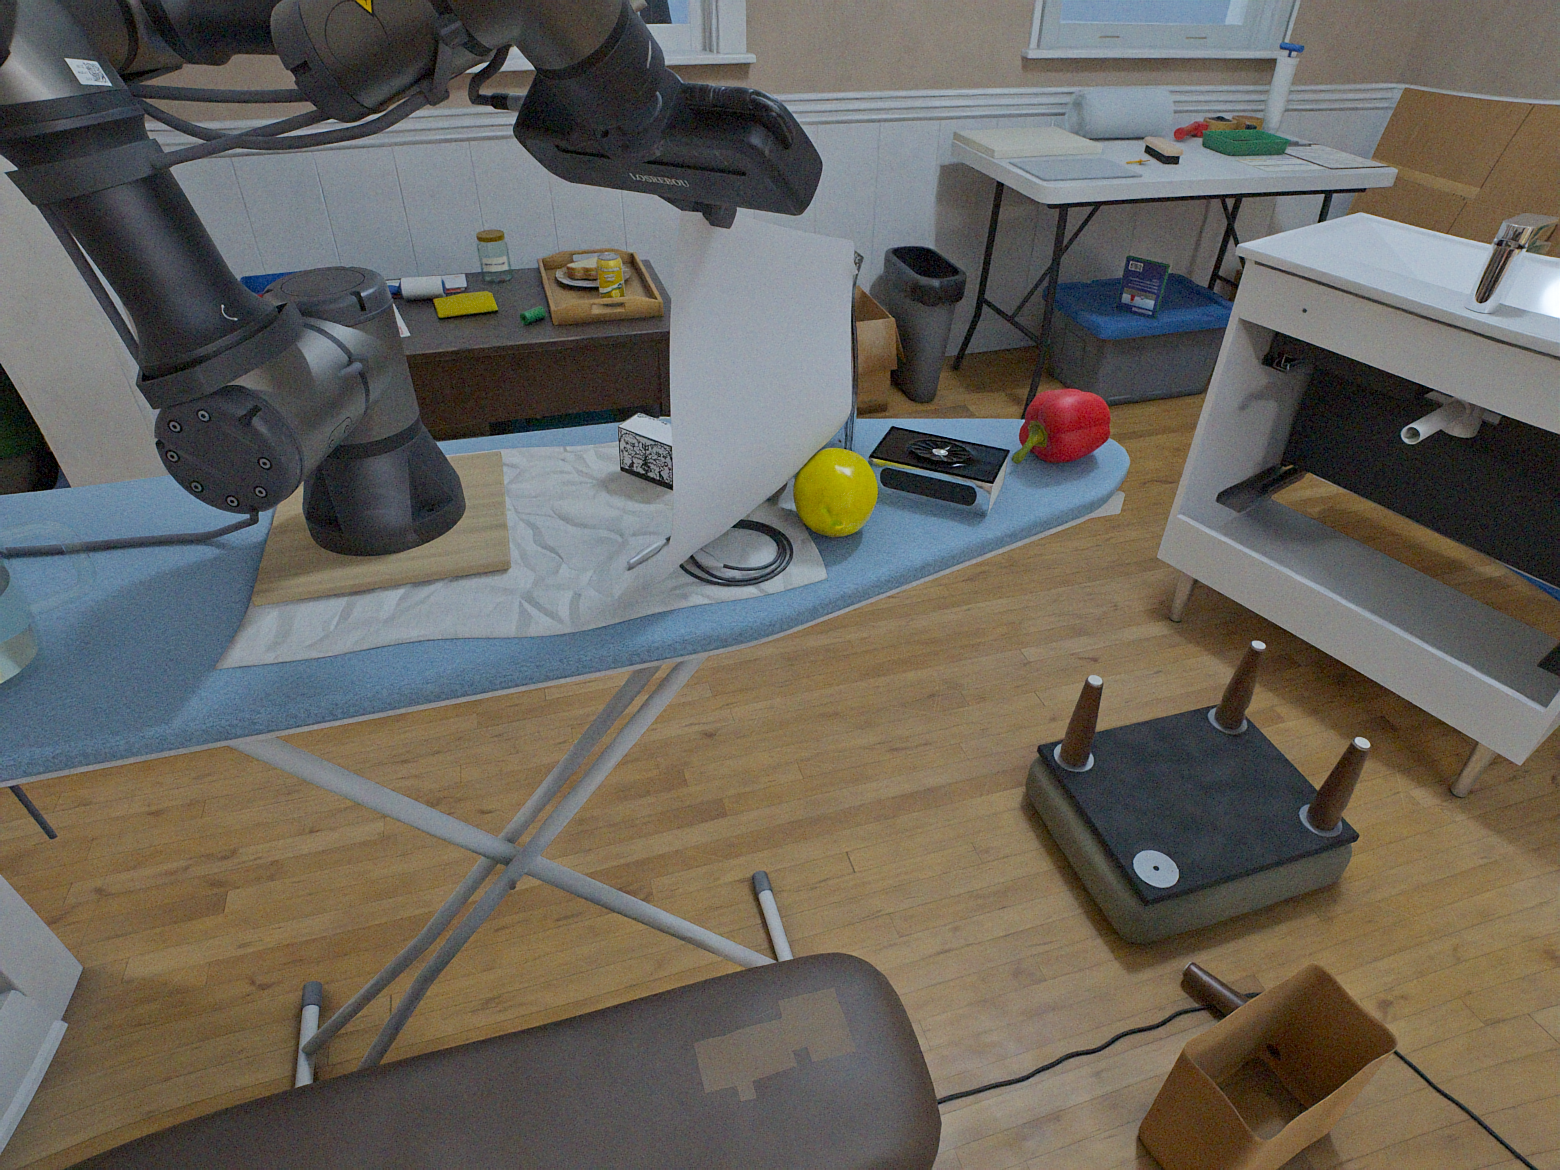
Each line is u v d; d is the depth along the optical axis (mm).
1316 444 2077
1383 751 1831
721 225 647
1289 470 2165
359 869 1565
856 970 793
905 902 1535
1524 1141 1264
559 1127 674
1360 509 2568
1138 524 2481
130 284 537
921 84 2829
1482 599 2244
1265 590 1881
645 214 2793
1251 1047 1319
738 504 748
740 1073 712
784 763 1770
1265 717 1902
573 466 911
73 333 1869
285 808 1664
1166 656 2049
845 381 815
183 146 2331
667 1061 716
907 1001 1399
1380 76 3285
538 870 1079
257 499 599
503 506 826
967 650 2049
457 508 800
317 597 733
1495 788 1757
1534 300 1625
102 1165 660
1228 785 1579
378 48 448
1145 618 2156
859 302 3071
